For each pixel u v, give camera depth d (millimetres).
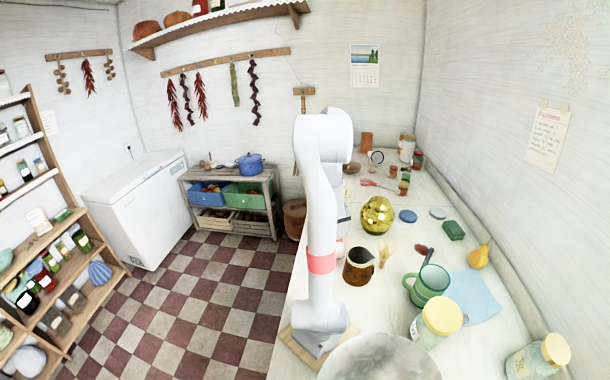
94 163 1324
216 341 1095
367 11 1117
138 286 1379
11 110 506
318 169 262
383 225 706
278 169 1897
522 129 469
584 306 210
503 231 565
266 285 1510
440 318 344
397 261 648
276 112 1614
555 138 339
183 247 1833
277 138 1736
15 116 545
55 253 924
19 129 561
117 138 1555
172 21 1028
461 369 328
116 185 1238
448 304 368
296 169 1875
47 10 497
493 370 300
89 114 1190
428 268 503
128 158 1730
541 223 397
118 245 1386
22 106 580
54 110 848
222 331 1161
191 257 1728
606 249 186
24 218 680
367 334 237
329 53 1321
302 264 657
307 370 377
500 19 442
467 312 451
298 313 368
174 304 1293
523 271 443
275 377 361
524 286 425
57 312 725
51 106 813
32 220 671
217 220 1928
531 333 333
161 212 1616
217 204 1815
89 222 1093
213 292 1427
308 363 381
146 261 1423
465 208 803
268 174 1680
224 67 1439
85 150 1212
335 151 245
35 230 693
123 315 1120
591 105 212
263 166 1828
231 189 1892
